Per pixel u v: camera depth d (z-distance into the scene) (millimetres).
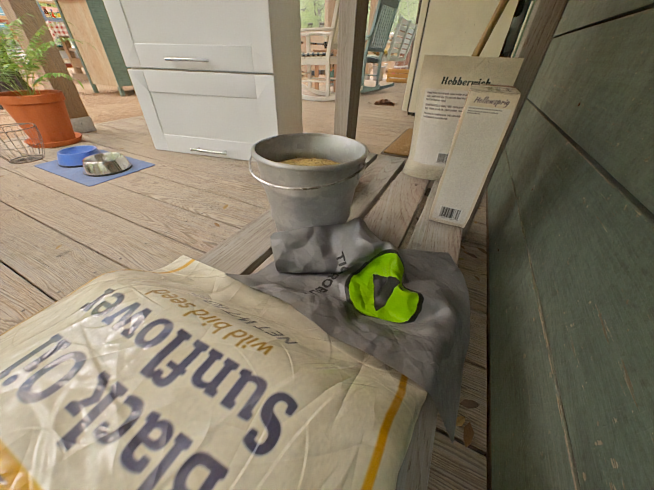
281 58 1100
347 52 662
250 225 473
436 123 592
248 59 1051
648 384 184
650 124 267
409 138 1718
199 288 281
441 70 553
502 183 868
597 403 221
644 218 236
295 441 127
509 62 514
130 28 1111
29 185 1041
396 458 140
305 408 140
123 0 1054
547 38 494
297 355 176
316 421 136
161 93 1246
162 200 963
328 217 362
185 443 123
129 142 1545
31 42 1283
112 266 666
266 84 1088
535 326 364
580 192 360
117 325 171
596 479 198
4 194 973
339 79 705
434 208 484
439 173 648
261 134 1223
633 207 253
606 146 334
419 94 590
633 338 207
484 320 557
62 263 670
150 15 1060
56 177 1110
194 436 125
